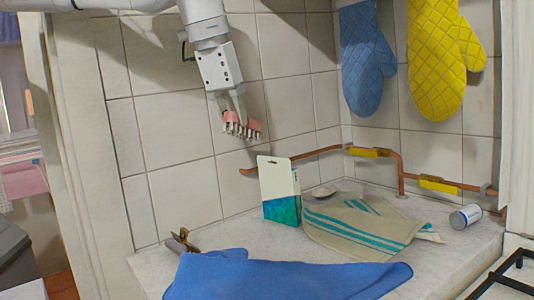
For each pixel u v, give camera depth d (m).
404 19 0.754
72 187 0.746
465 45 0.608
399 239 0.617
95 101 0.633
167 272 0.607
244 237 0.704
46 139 0.778
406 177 0.785
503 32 0.511
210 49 0.600
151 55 0.685
